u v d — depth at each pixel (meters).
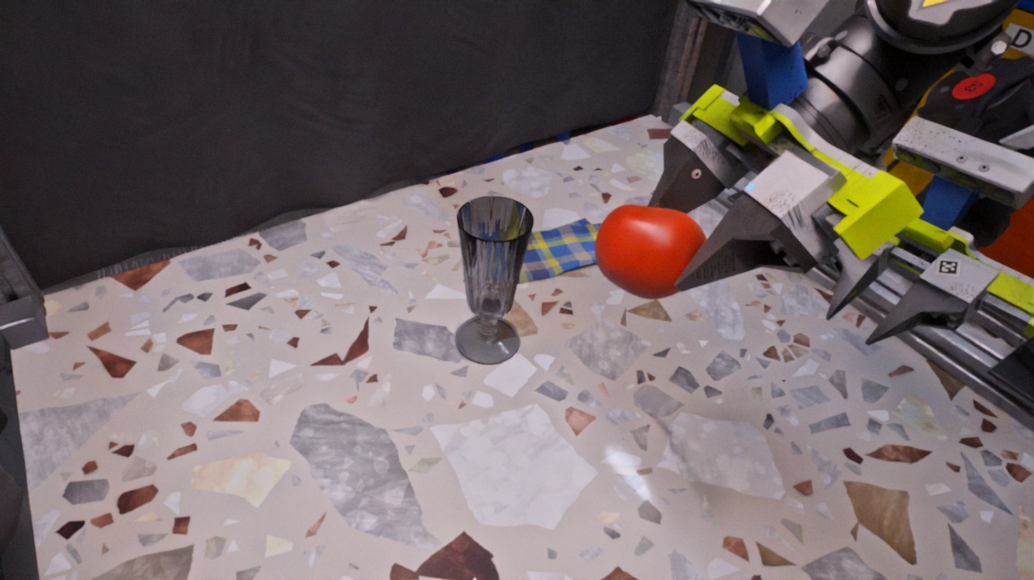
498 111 0.980
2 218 0.684
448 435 0.636
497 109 0.976
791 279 0.842
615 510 0.586
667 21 1.066
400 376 0.688
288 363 0.693
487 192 0.954
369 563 0.538
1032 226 1.329
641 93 1.135
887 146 0.345
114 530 0.547
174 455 0.603
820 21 2.038
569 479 0.607
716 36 2.396
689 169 0.387
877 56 0.309
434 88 0.890
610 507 0.588
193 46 0.681
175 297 0.758
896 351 0.754
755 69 0.324
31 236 0.713
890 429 0.670
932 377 0.727
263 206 0.858
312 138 0.826
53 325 0.715
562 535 0.565
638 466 0.621
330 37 0.751
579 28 0.975
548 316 0.767
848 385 0.712
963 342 0.714
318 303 0.763
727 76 2.353
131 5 0.625
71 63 0.642
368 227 0.877
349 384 0.676
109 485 0.578
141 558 0.531
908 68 0.308
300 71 0.763
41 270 0.742
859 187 0.283
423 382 0.683
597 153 1.055
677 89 1.102
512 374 0.698
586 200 0.952
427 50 0.849
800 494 0.608
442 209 0.916
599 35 1.009
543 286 0.806
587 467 0.617
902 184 0.266
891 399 0.700
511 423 0.650
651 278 0.349
